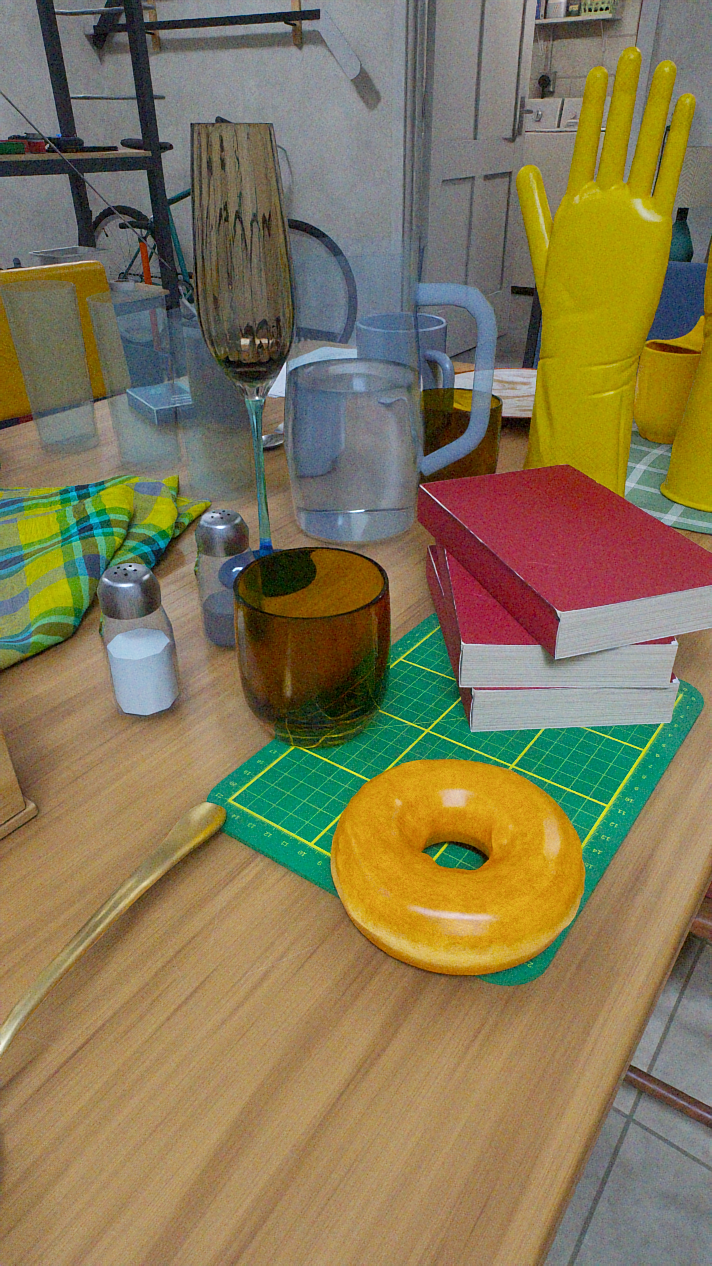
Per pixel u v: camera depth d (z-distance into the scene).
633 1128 0.995
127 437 0.868
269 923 0.341
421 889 0.305
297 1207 0.254
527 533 0.469
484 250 4.181
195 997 0.313
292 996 0.312
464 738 0.437
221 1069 0.289
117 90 4.196
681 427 0.693
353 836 0.330
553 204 5.291
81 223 2.753
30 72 3.923
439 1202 0.254
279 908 0.347
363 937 0.334
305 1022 0.304
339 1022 0.303
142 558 0.594
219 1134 0.271
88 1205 0.255
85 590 0.551
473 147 3.799
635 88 0.544
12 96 3.888
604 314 0.600
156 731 0.448
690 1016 1.116
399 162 3.495
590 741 0.434
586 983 0.317
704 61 2.775
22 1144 0.270
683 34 2.778
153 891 0.355
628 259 0.578
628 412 0.637
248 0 3.595
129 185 4.416
